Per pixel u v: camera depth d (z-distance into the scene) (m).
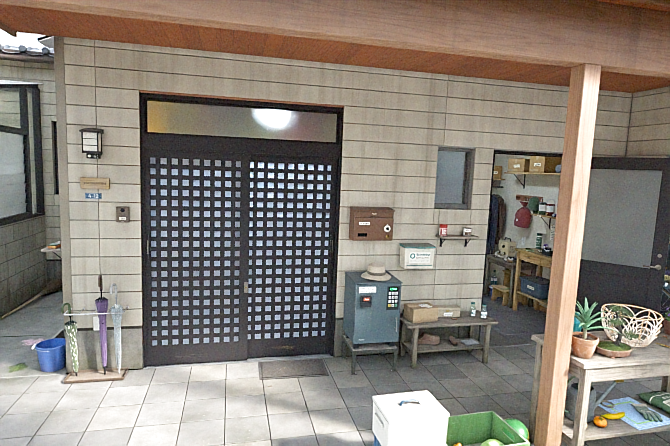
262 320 4.105
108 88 3.499
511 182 6.664
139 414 3.142
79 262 3.610
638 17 2.378
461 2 2.137
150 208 3.719
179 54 3.591
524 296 6.198
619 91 4.591
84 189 3.551
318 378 3.793
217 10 1.890
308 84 3.858
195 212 3.818
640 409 2.976
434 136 4.190
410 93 4.084
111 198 3.606
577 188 2.422
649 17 2.394
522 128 4.396
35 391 3.396
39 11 2.825
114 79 3.501
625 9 2.353
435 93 4.138
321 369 3.945
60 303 5.497
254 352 4.125
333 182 4.093
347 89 3.942
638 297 4.275
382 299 3.858
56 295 5.815
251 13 1.923
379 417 2.503
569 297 2.502
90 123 3.501
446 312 4.244
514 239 6.578
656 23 2.409
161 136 3.657
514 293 5.933
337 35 2.028
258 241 4.012
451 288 4.439
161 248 3.784
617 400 3.122
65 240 3.563
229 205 3.877
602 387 3.836
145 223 3.721
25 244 5.507
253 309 4.072
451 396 3.575
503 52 2.221
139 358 3.819
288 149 3.912
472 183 4.361
